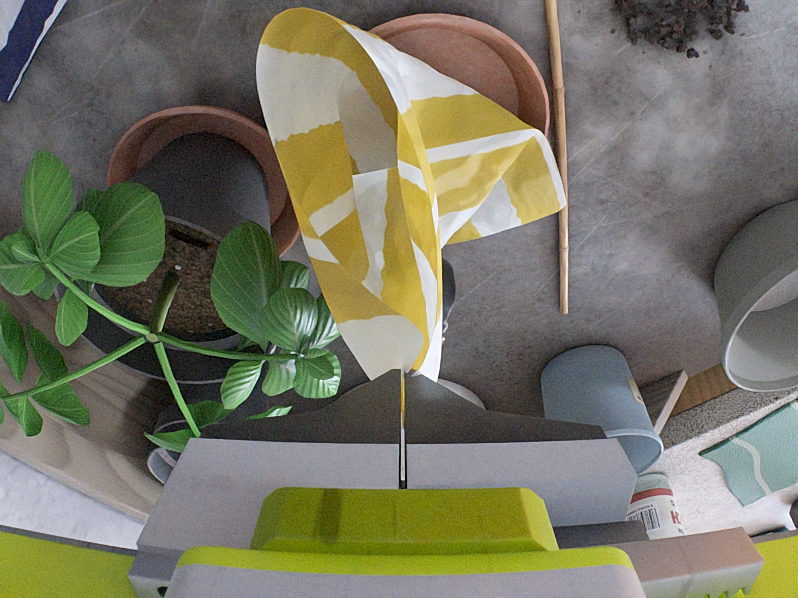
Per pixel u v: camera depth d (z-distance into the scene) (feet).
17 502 0.997
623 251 1.179
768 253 1.011
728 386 1.585
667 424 1.645
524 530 0.194
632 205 1.087
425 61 0.846
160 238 0.582
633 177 1.036
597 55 0.852
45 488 1.076
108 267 0.567
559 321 1.339
